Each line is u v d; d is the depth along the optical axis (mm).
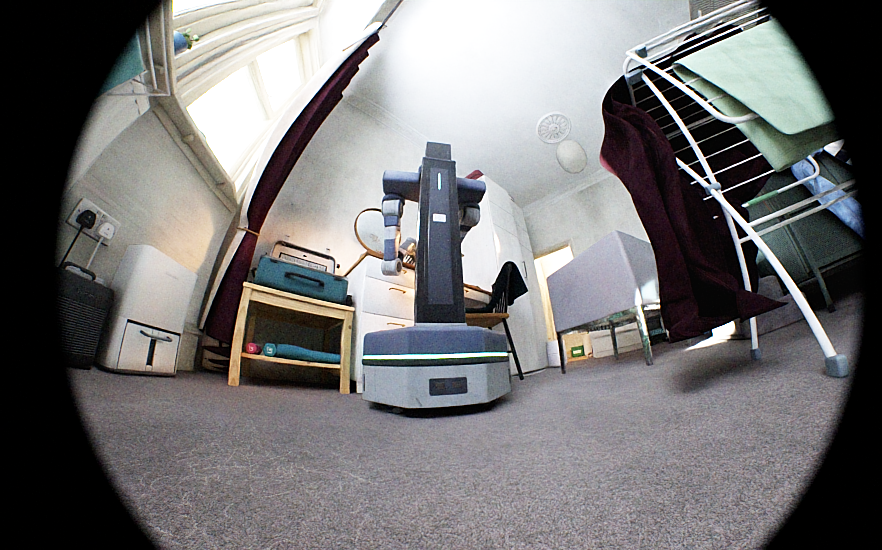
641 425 220
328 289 934
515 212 2997
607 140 474
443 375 521
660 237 300
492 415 489
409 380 497
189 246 525
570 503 113
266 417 301
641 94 386
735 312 259
